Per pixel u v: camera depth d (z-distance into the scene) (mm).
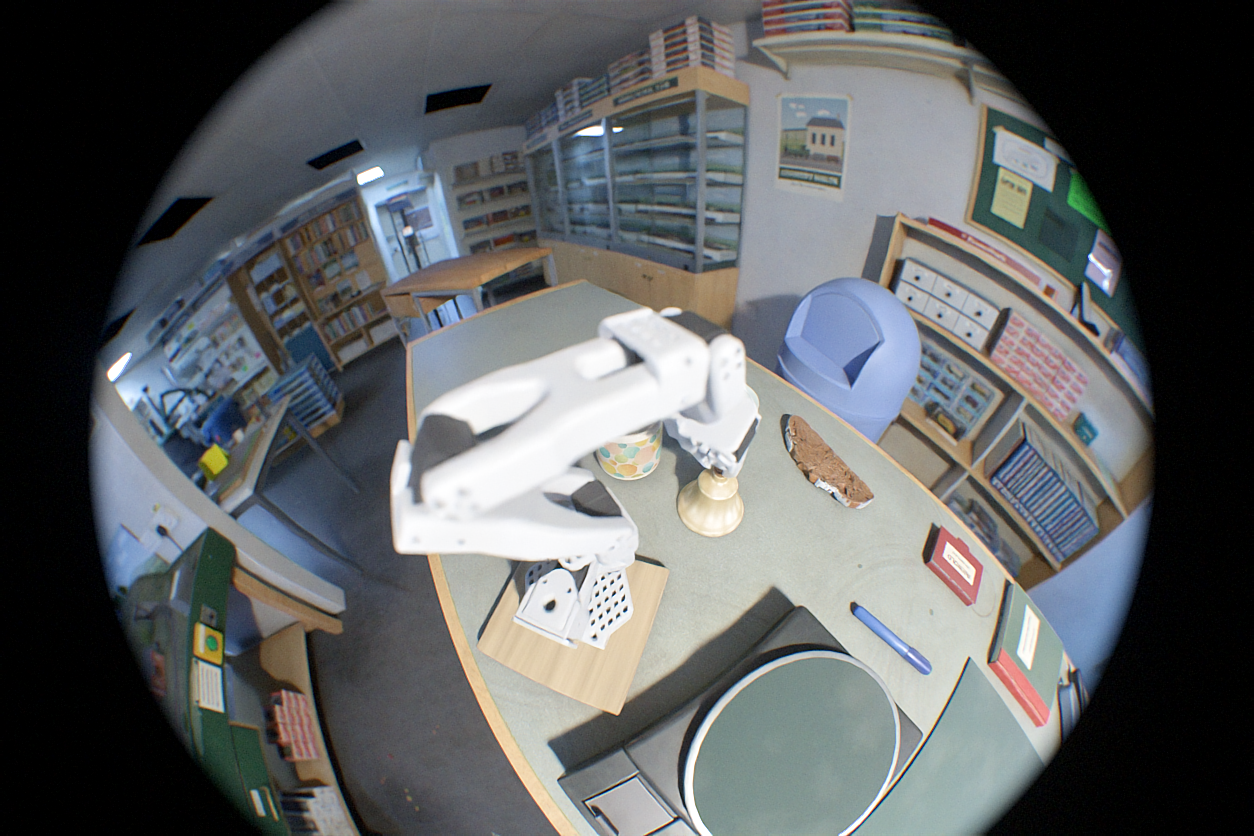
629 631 249
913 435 1175
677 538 329
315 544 894
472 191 2835
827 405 719
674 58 722
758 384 509
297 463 1767
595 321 716
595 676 221
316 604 875
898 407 659
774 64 608
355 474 1639
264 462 720
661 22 577
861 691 152
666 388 126
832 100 582
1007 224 319
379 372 2625
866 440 403
